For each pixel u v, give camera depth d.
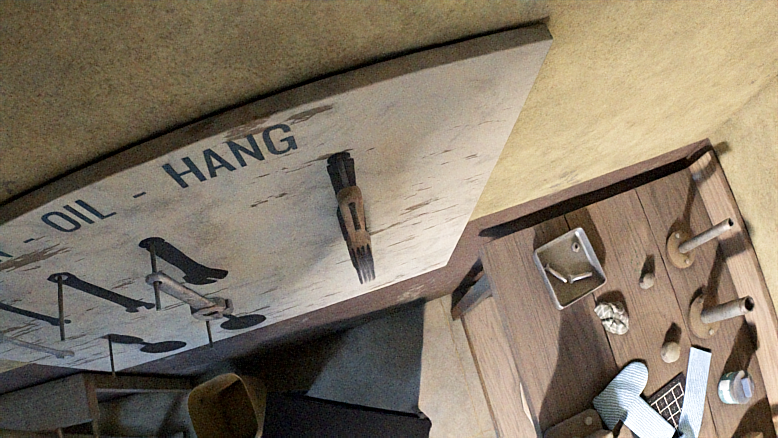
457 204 0.688
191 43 0.267
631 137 0.751
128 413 1.616
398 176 0.519
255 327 1.037
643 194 1.008
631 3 0.374
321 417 1.172
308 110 0.344
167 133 0.331
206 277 0.608
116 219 0.381
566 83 0.489
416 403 1.687
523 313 0.930
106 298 0.547
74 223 0.356
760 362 0.881
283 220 0.523
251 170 0.396
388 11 0.305
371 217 0.614
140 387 1.272
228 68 0.302
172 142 0.328
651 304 0.934
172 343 0.917
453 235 0.855
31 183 0.316
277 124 0.347
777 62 0.633
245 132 0.341
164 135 0.330
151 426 1.606
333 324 1.529
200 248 0.512
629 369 0.888
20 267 0.384
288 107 0.336
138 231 0.418
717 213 0.960
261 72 0.319
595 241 0.974
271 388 1.697
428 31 0.339
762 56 0.586
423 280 1.320
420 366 1.727
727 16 0.439
